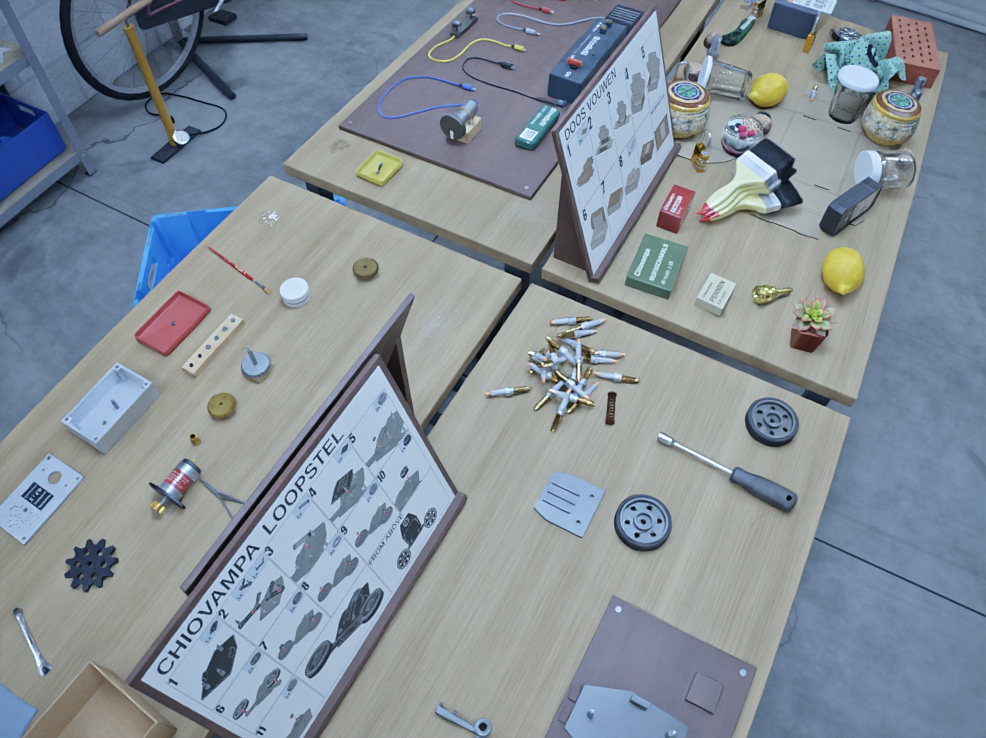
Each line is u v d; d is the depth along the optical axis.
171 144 2.779
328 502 0.856
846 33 1.802
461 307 1.319
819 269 1.374
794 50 1.799
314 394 1.214
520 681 0.955
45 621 0.991
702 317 1.307
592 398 1.210
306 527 0.832
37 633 0.981
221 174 2.705
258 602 0.789
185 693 0.723
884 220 1.451
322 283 1.352
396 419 0.934
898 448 2.042
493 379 1.231
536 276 2.412
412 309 1.317
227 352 1.263
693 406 1.200
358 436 0.878
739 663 0.959
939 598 1.791
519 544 1.066
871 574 1.832
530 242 1.411
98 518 1.083
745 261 1.384
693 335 1.299
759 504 1.100
